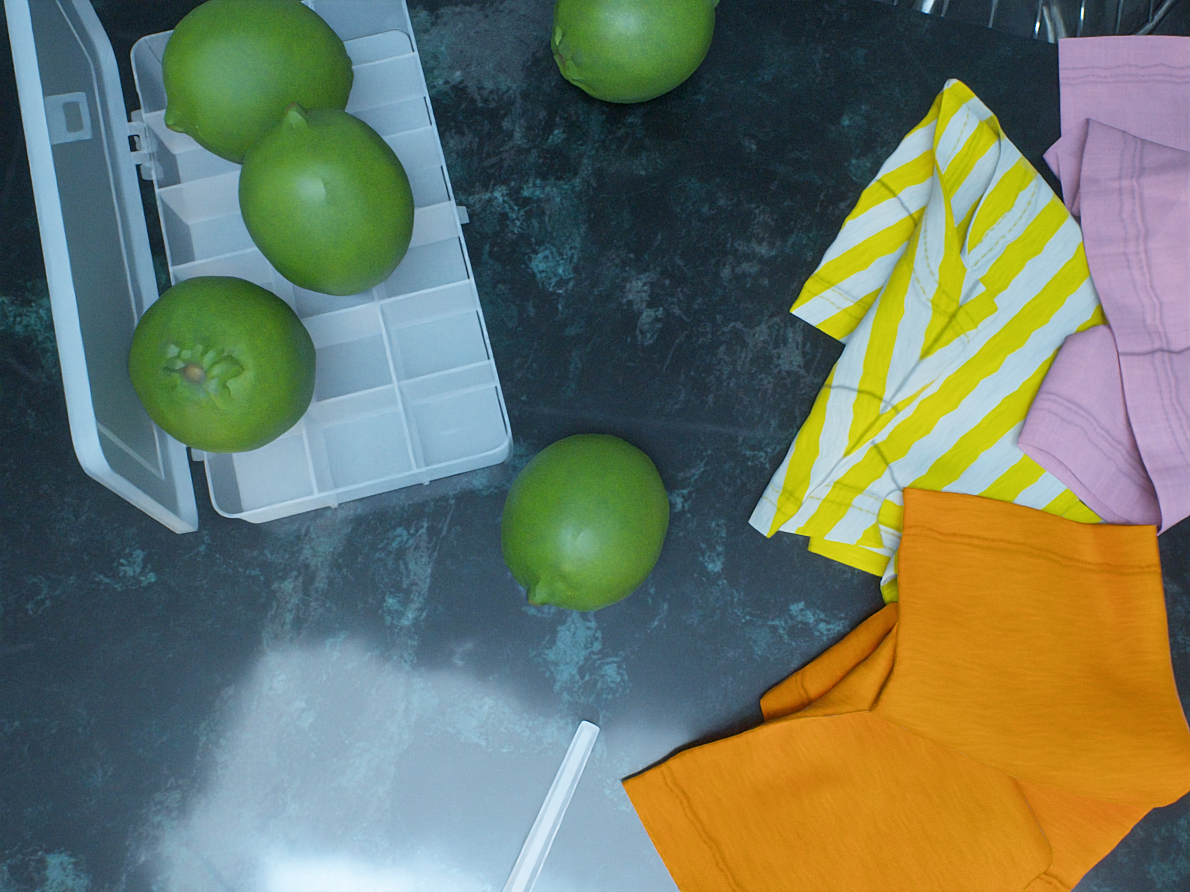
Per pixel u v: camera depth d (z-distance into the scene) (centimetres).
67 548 42.7
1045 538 40.5
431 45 47.4
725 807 40.0
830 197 45.8
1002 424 41.9
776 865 39.6
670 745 41.0
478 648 41.8
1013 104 46.7
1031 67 47.0
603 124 46.6
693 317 44.6
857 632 41.0
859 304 44.5
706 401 43.9
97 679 41.6
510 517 37.9
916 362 41.7
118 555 42.6
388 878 40.0
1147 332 41.8
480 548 42.6
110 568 42.5
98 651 41.8
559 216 45.6
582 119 46.6
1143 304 42.1
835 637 41.8
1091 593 40.9
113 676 41.6
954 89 45.6
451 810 40.5
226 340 34.5
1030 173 44.1
